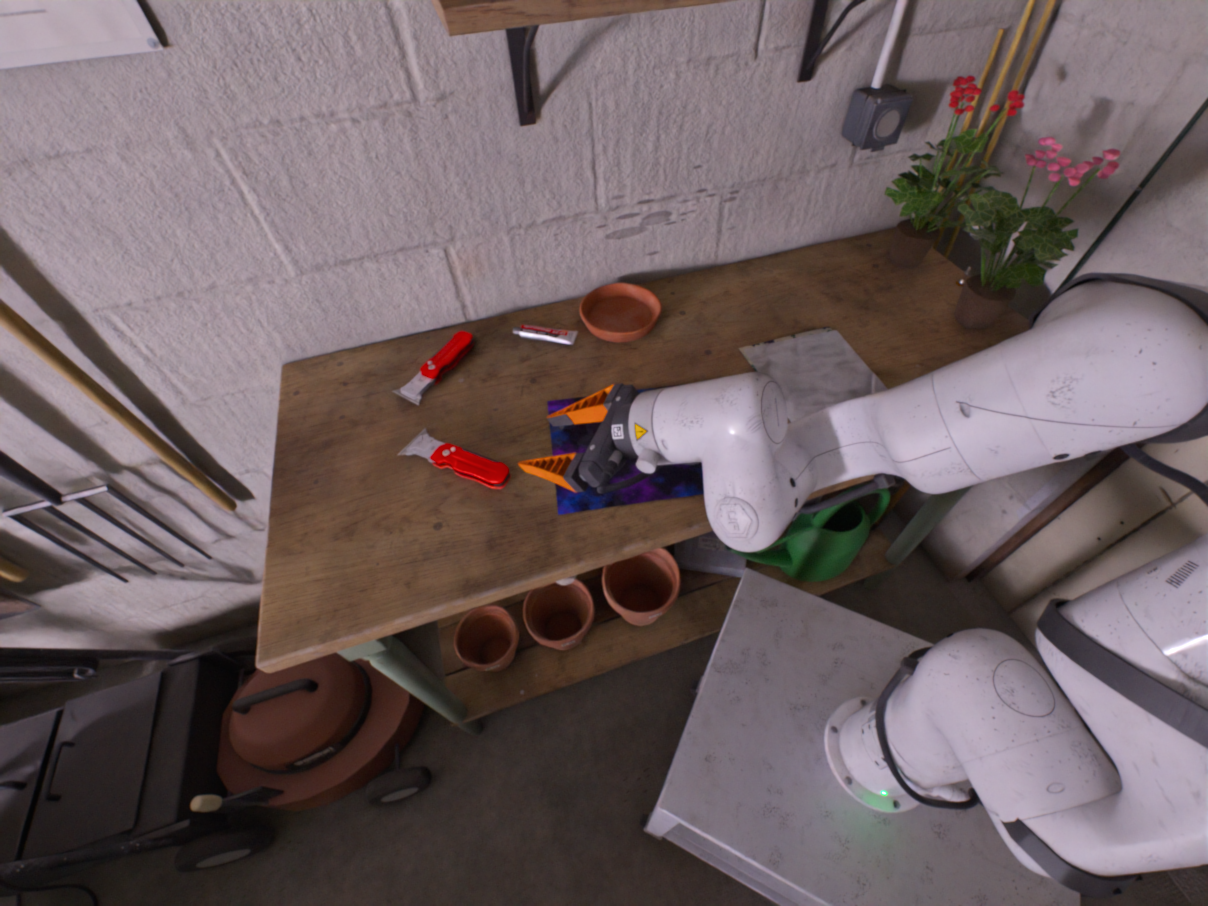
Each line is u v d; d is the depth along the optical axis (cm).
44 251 69.5
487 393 86.2
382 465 77.6
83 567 113.4
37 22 54.1
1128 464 106.1
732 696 69.6
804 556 126.6
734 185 95.5
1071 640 36.2
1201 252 80.9
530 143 79.1
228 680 129.7
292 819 121.4
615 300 99.5
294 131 68.7
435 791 124.2
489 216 85.3
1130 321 27.9
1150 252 87.1
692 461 49.3
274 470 77.5
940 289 100.4
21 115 59.2
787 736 66.5
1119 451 104.7
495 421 82.4
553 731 131.5
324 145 70.9
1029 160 75.9
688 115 83.5
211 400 93.6
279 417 84.1
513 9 50.8
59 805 103.2
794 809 61.7
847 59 85.1
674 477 74.6
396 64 67.1
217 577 130.4
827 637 74.0
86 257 71.5
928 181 93.3
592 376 88.1
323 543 69.7
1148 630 32.8
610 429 54.0
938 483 35.9
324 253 81.2
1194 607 31.1
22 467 85.4
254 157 69.3
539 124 77.6
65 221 67.8
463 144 76.2
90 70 58.4
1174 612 31.8
